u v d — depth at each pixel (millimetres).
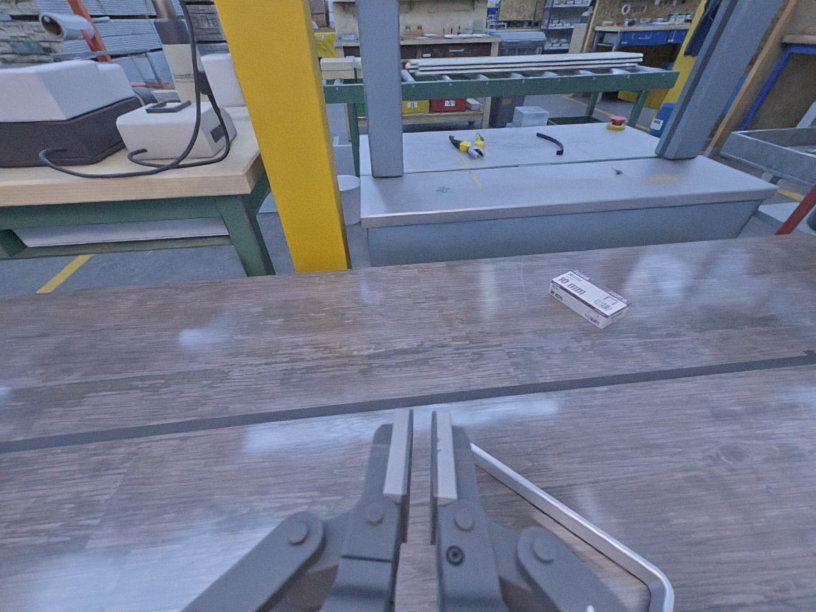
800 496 316
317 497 320
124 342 479
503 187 764
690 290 547
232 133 732
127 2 5340
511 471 312
